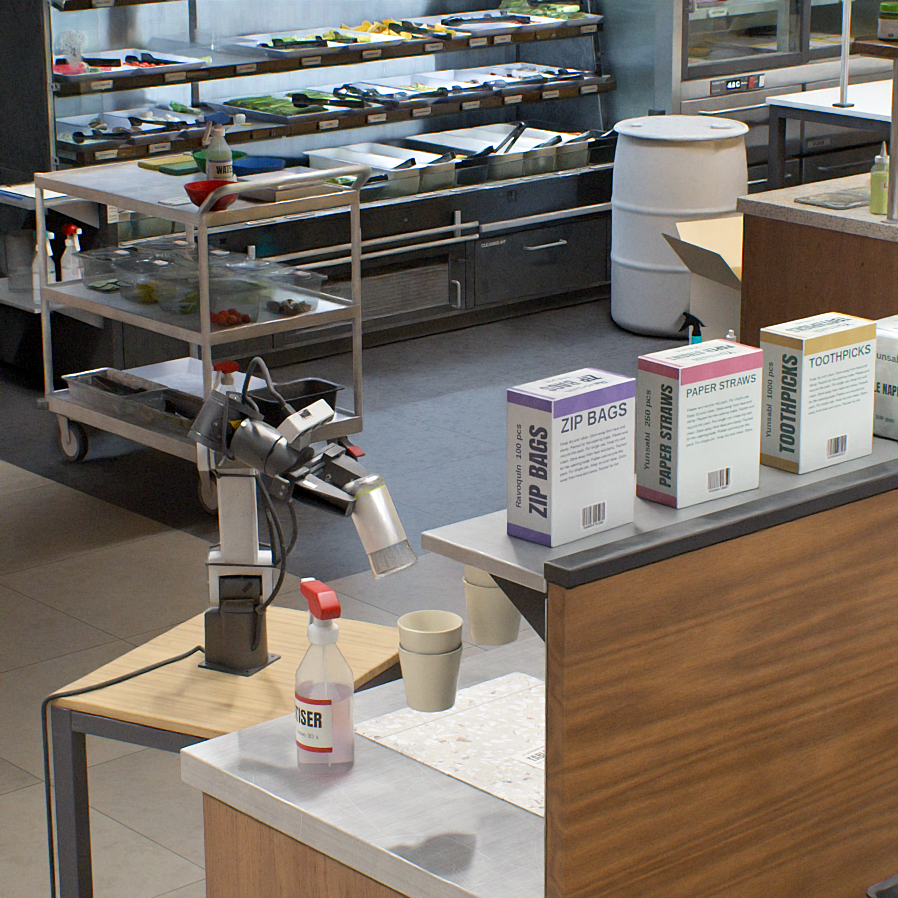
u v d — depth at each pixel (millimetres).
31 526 7020
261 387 7599
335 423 7280
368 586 6533
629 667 2715
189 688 3671
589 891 2746
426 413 8128
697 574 2757
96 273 8167
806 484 2952
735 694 2842
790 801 2948
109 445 7788
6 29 8298
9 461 7626
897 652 3026
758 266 6846
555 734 2680
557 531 2733
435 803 3073
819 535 2882
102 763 5444
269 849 3133
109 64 8336
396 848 2952
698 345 2914
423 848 2952
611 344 8997
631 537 2719
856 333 3003
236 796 3159
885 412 3121
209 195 6776
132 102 8959
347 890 3025
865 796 3043
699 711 2806
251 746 3243
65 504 7213
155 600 6436
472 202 9078
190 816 5183
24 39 8228
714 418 2868
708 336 8663
